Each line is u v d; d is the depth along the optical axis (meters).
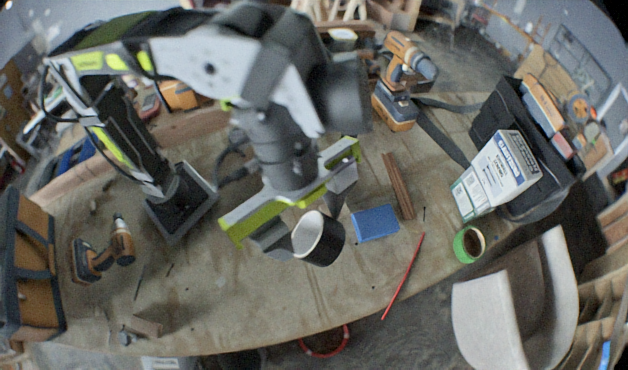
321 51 0.166
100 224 0.514
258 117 0.164
